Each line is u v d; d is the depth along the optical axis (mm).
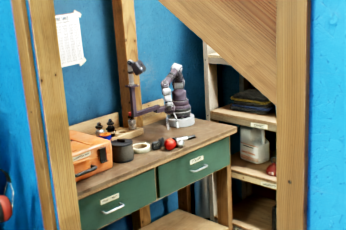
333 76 912
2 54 1758
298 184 1003
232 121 3138
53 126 1712
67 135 1760
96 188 2247
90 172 2327
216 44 1258
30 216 1918
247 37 1188
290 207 1030
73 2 2741
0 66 1790
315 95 947
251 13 1164
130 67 2744
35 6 1593
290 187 1018
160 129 2984
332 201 978
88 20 2831
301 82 942
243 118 3070
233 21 1205
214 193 3422
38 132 1681
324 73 923
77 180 2278
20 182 1906
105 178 2305
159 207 3510
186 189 3328
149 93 3268
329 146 953
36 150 1721
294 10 915
